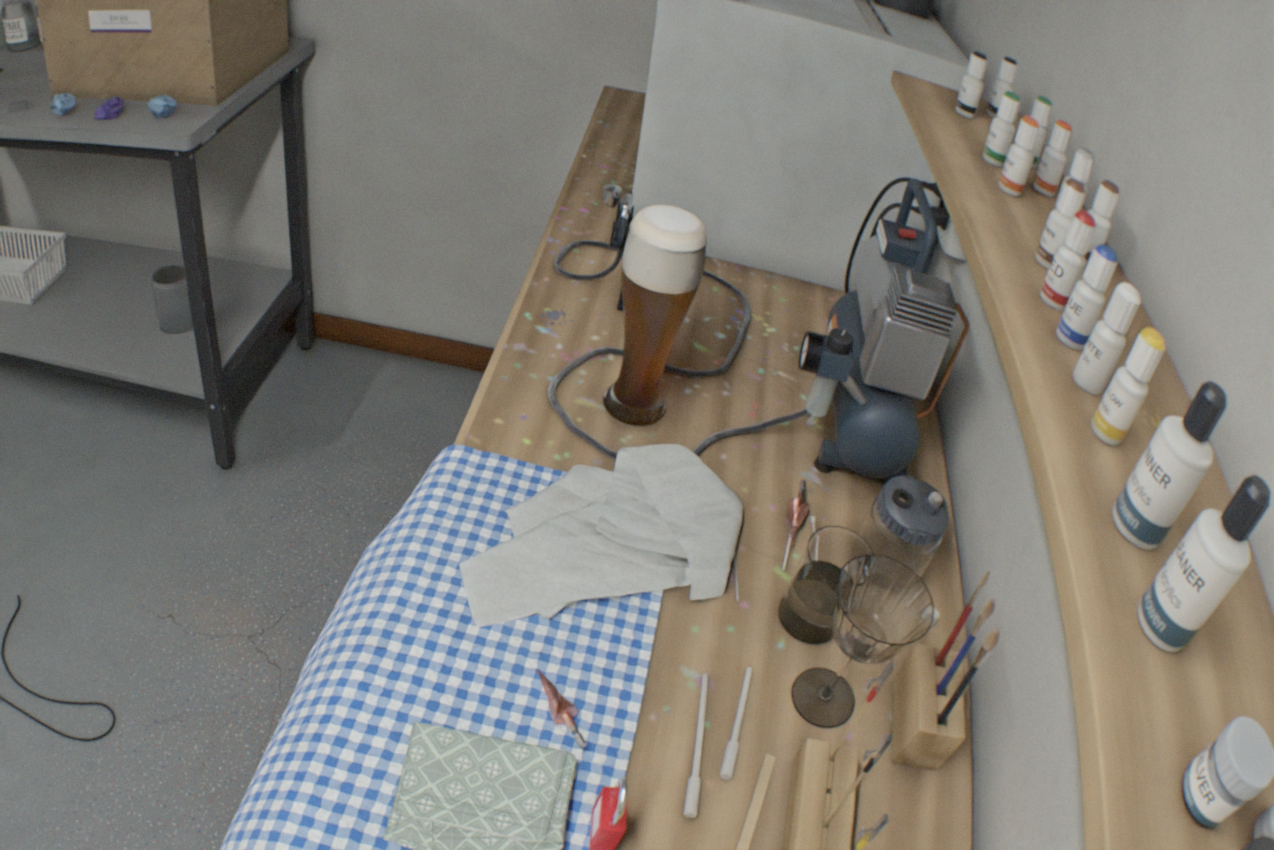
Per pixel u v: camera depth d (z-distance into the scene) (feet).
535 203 7.015
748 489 3.126
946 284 2.691
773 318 3.899
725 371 3.611
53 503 7.092
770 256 4.134
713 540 2.852
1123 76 1.883
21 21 6.616
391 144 7.070
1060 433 1.401
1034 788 1.874
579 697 2.518
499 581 2.798
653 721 2.466
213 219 8.134
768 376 3.594
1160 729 0.930
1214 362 1.410
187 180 5.580
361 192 7.464
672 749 2.397
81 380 8.216
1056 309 1.714
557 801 2.222
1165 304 1.666
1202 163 1.462
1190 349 1.527
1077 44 2.209
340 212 7.664
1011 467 2.609
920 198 2.792
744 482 3.152
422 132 6.911
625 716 2.468
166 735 5.627
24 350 7.271
